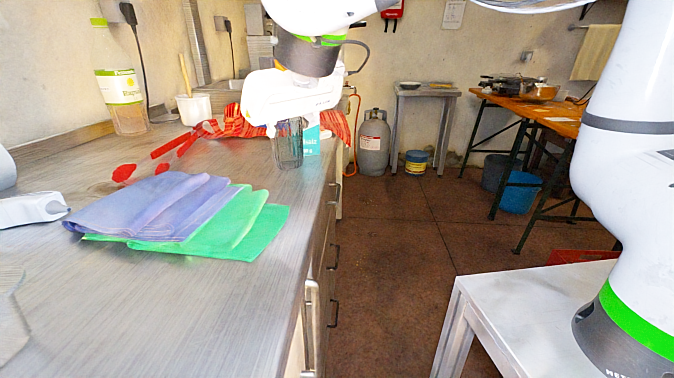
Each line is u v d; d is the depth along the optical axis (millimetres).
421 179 2592
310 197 476
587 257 1647
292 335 284
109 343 245
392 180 2573
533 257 1647
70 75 731
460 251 1695
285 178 544
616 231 369
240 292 295
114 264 332
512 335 404
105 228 357
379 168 2594
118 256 345
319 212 463
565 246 1736
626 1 2125
